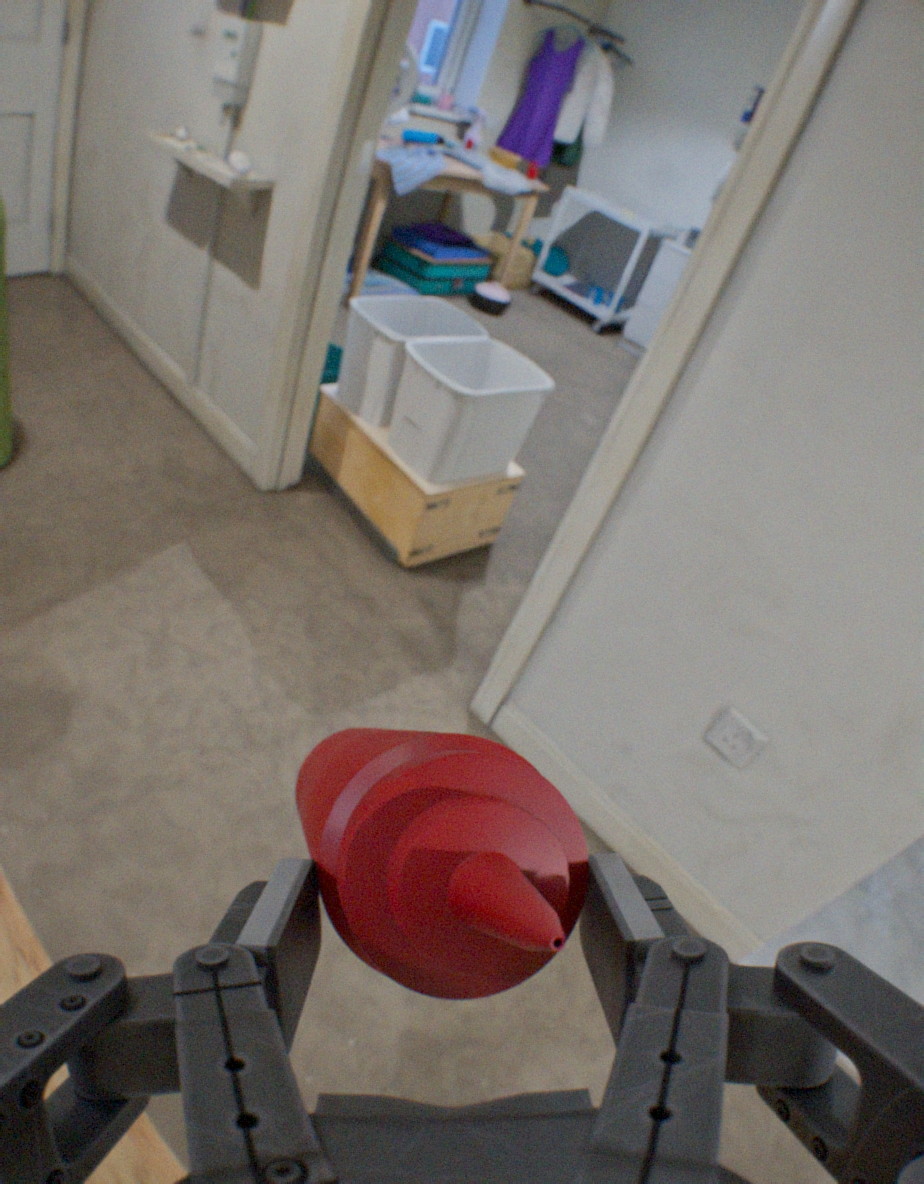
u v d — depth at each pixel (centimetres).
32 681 133.1
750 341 97.7
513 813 11.9
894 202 76.7
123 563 165.4
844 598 99.5
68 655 140.9
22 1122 6.1
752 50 328.0
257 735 142.9
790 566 104.4
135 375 229.6
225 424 208.4
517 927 9.1
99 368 226.4
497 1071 105.9
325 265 161.9
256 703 148.8
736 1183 5.2
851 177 79.3
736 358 100.1
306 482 212.9
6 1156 5.8
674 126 377.6
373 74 132.3
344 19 128.1
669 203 399.2
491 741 14.7
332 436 206.4
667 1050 6.6
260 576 177.4
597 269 443.2
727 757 122.9
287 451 197.4
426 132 329.9
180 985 8.5
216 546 180.3
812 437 95.8
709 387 104.7
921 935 151.0
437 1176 5.5
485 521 205.3
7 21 189.1
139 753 130.4
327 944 115.0
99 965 8.6
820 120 79.0
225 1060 6.4
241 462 207.6
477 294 374.2
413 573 196.7
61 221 258.7
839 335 88.2
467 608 192.8
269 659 158.8
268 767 138.2
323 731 149.1
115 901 107.7
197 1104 5.7
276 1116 5.7
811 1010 7.9
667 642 125.1
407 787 12.5
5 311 151.2
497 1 332.3
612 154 412.0
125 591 159.3
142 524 177.5
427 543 193.6
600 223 436.3
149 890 111.4
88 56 213.7
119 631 150.3
